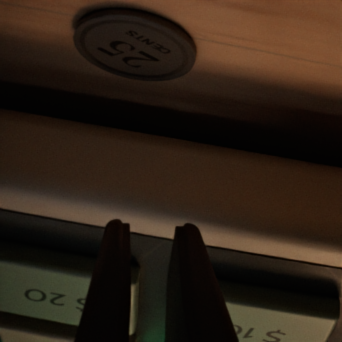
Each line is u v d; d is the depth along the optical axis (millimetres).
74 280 198
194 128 203
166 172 186
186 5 156
